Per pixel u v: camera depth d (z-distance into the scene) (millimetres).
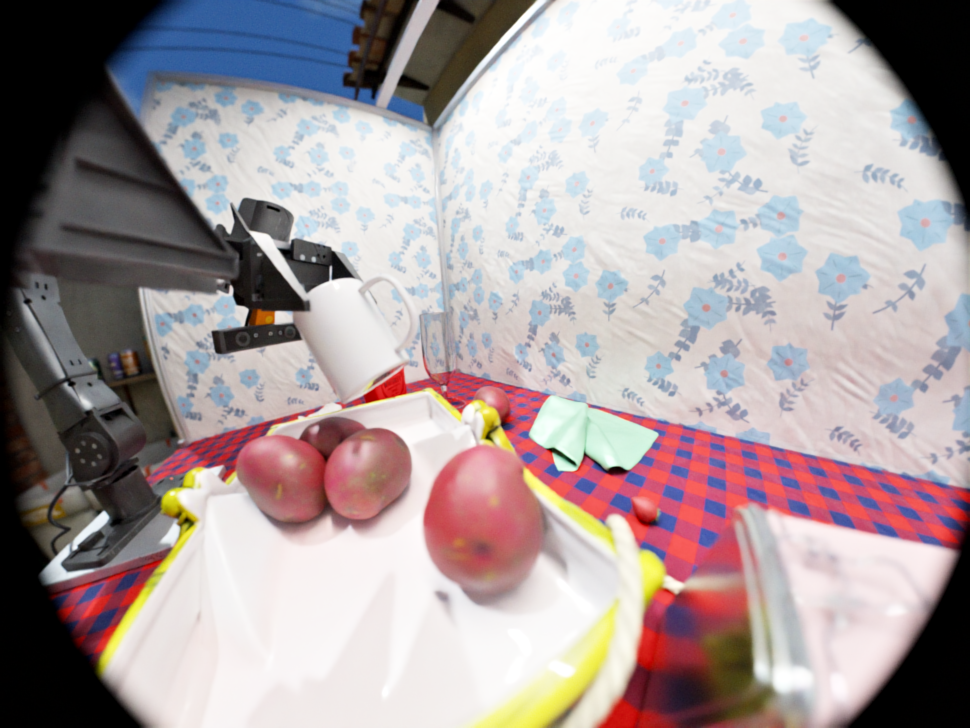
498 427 209
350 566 117
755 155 152
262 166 354
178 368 313
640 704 53
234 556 84
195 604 53
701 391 291
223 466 249
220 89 211
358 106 448
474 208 594
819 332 154
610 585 83
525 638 79
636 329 357
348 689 51
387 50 682
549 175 395
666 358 327
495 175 502
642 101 221
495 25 580
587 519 104
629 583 60
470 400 551
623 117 253
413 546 138
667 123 213
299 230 464
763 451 211
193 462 263
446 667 66
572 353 471
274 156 365
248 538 102
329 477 144
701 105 169
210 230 60
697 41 125
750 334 224
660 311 318
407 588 107
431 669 65
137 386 466
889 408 94
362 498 142
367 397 471
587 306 419
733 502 160
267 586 86
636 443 294
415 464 241
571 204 382
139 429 131
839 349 138
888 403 95
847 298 122
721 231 219
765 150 141
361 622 83
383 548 135
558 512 112
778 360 200
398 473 172
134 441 121
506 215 513
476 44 698
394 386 519
